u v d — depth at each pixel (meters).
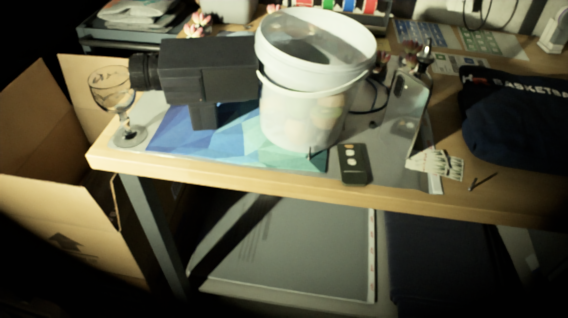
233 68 0.580
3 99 0.988
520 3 1.063
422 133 0.750
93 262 1.066
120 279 1.124
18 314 0.948
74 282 1.223
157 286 1.197
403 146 0.676
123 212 0.895
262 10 1.153
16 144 1.032
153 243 0.942
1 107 0.982
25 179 0.762
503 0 1.067
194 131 0.726
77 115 1.287
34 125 1.097
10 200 0.862
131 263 1.026
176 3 1.261
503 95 0.743
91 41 1.163
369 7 1.016
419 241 1.317
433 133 0.751
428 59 0.680
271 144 0.706
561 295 1.201
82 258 1.059
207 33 1.020
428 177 0.663
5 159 0.995
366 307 1.189
